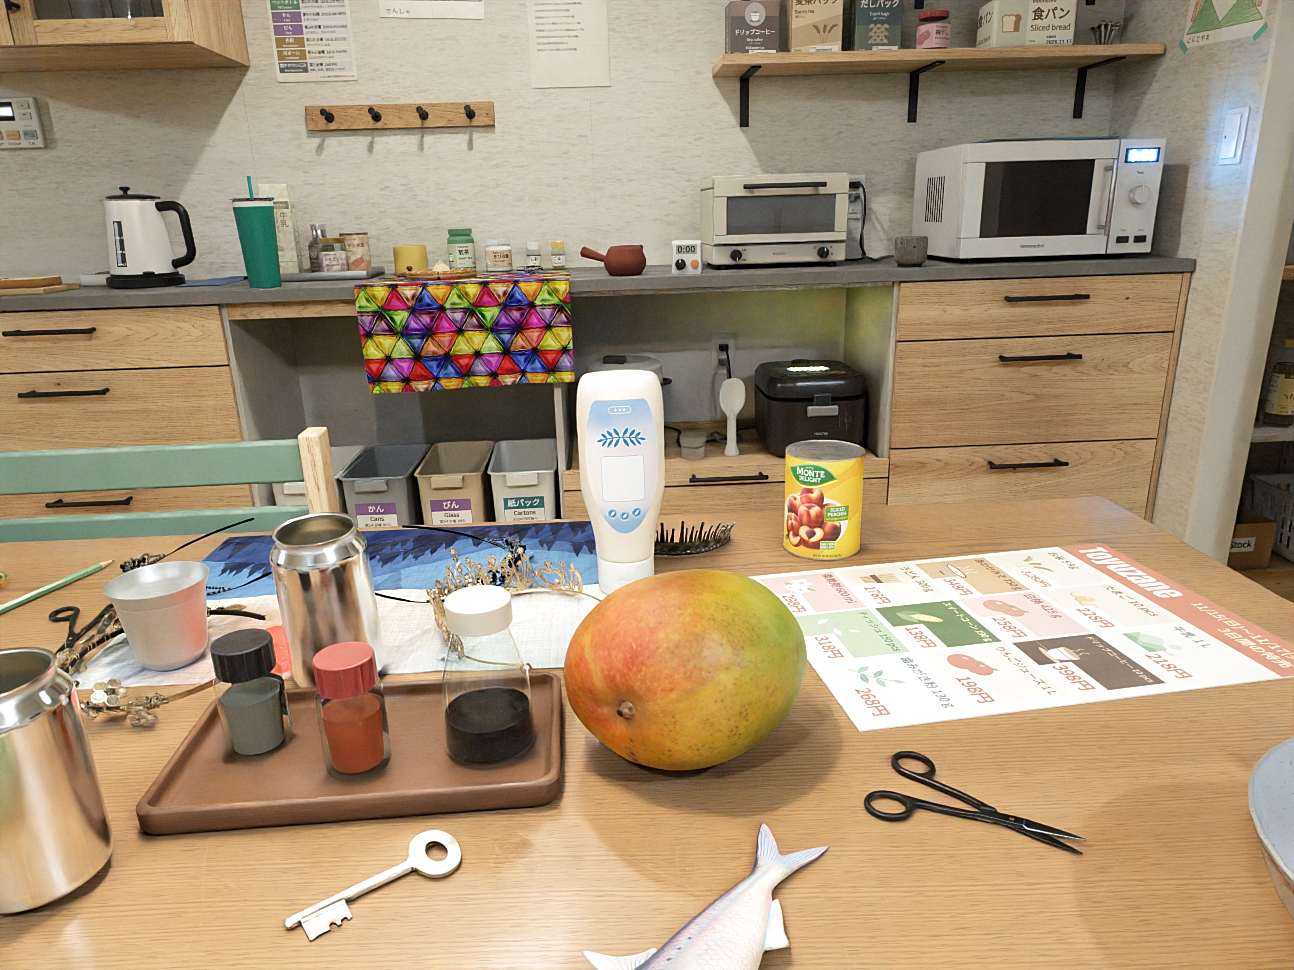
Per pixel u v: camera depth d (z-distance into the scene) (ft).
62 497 7.078
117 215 7.016
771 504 7.374
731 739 1.609
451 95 7.647
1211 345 6.756
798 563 2.753
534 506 7.413
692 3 7.513
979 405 7.192
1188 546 2.793
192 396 6.878
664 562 2.792
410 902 1.438
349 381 8.329
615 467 2.405
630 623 1.628
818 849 1.521
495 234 8.018
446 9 7.436
